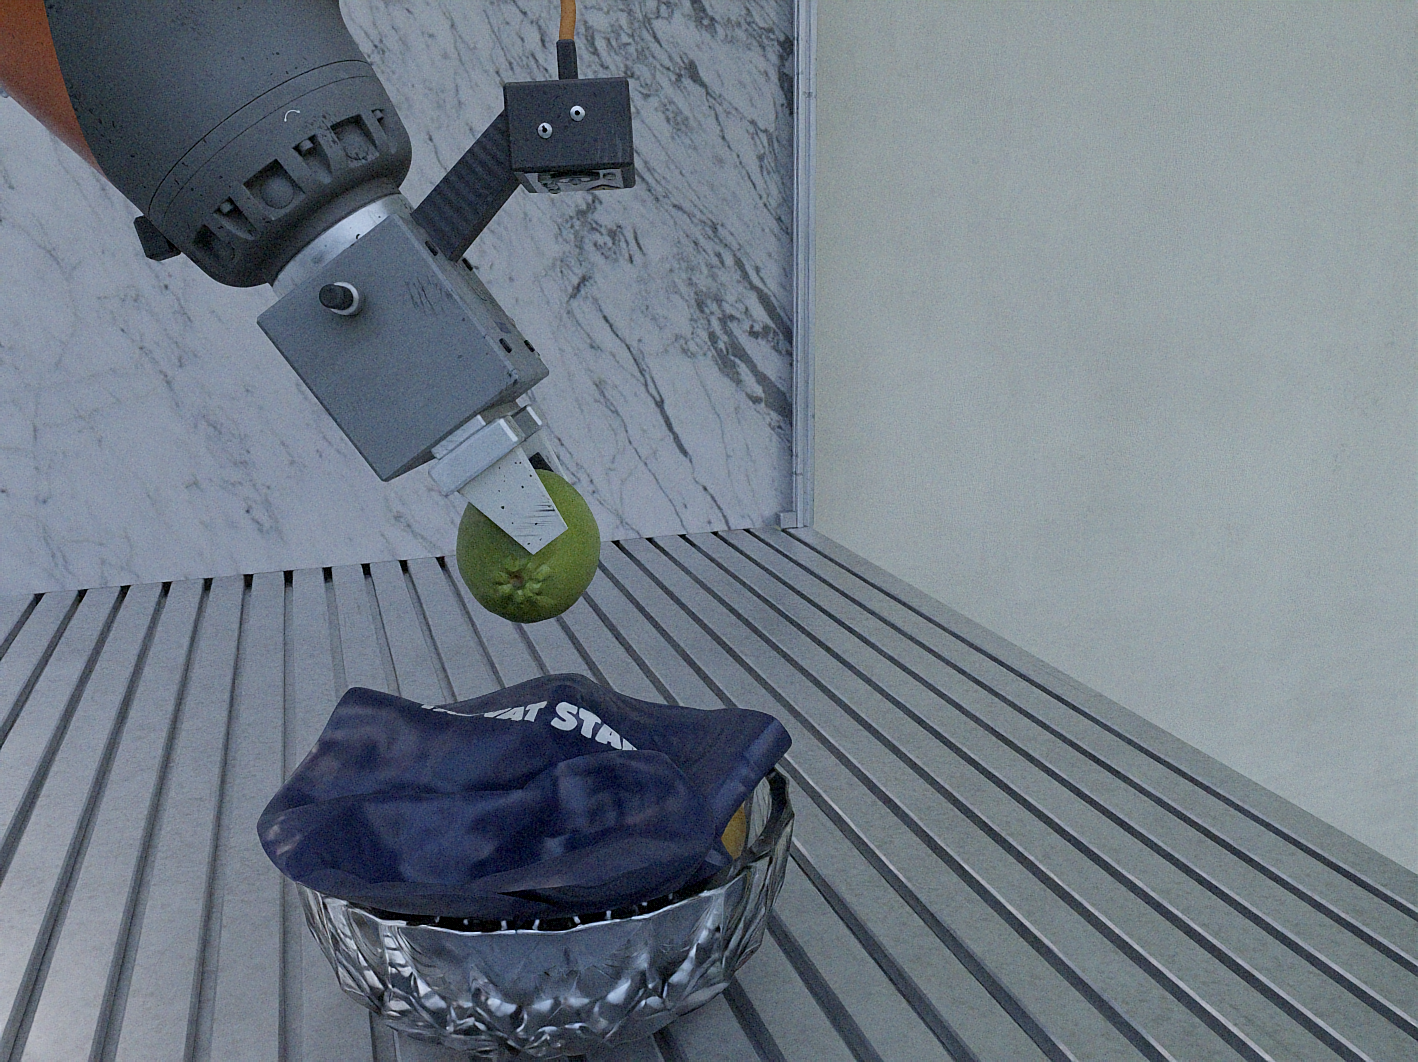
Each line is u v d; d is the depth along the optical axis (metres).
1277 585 1.746
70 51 0.431
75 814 0.751
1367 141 1.627
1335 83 1.592
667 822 0.536
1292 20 1.553
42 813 0.753
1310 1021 0.547
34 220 1.140
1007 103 1.461
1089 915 0.635
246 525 1.256
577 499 0.506
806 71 1.315
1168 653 1.713
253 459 1.244
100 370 1.184
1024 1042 0.531
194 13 0.431
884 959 0.602
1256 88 1.559
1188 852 0.688
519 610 0.493
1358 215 1.649
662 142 1.300
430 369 0.441
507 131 0.462
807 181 1.342
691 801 0.538
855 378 1.479
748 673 0.997
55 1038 0.543
